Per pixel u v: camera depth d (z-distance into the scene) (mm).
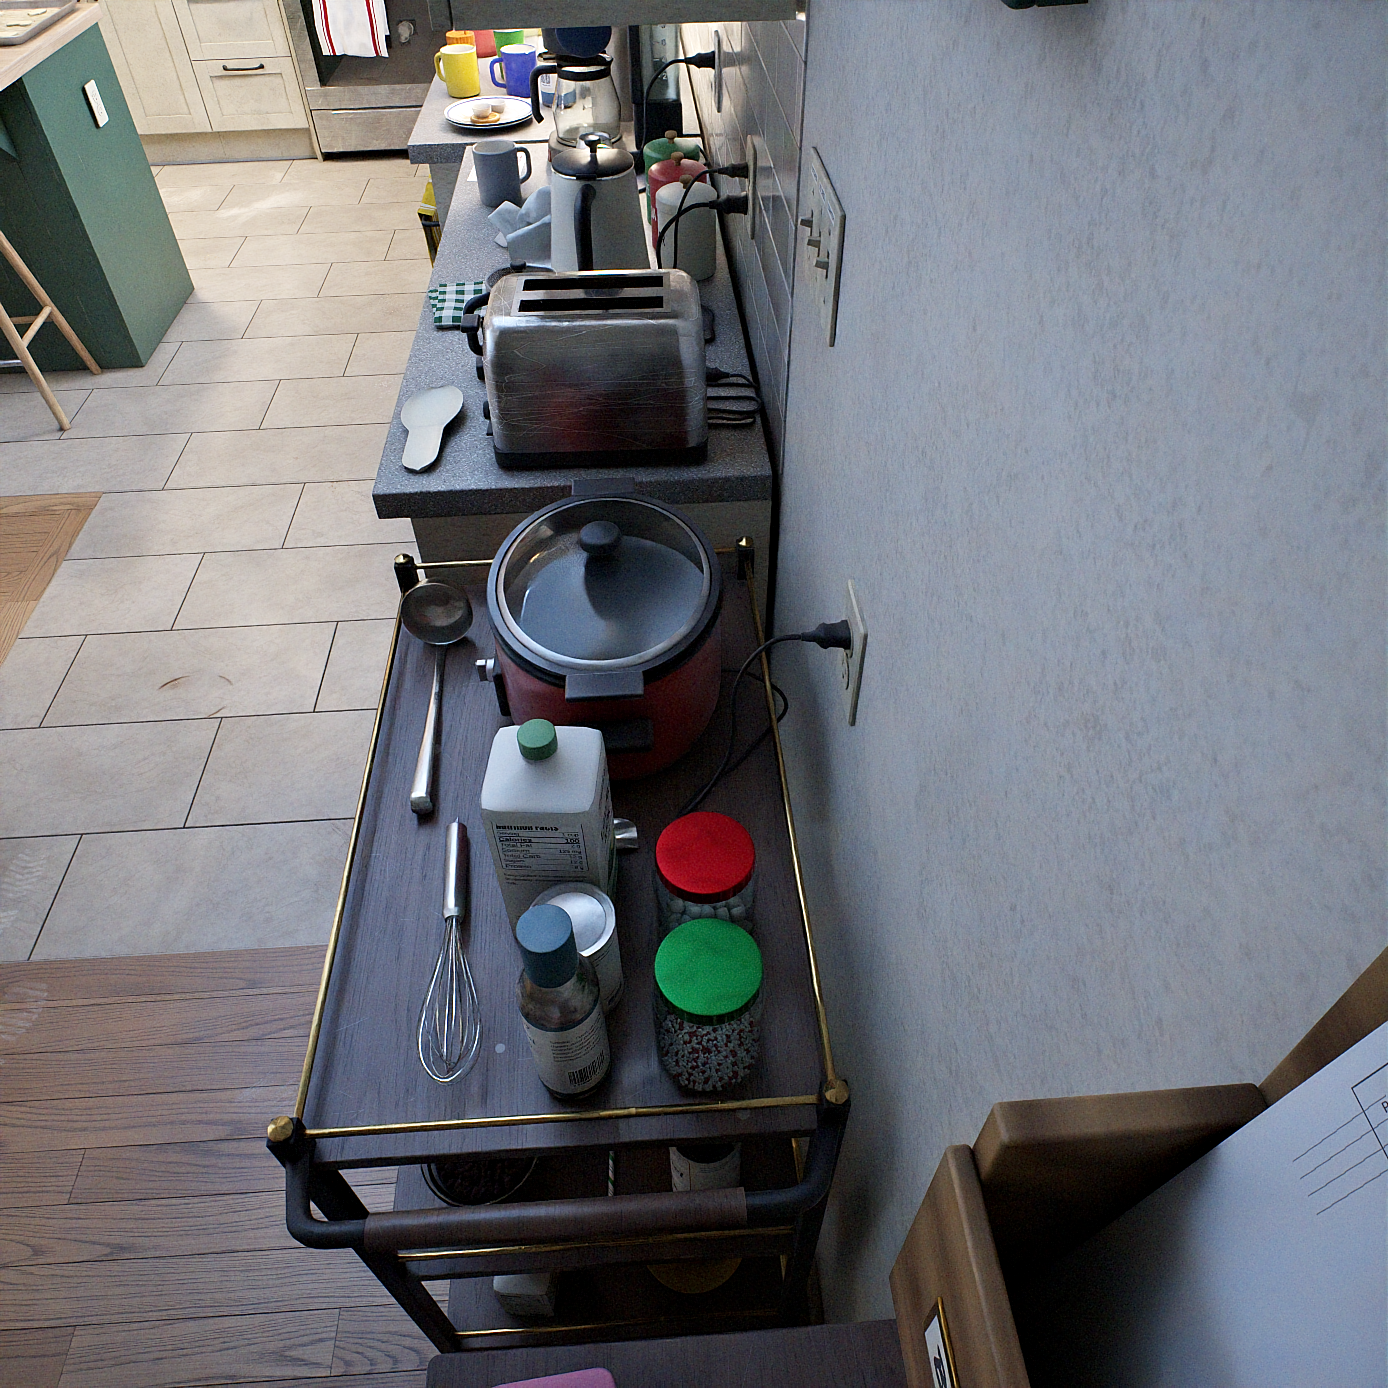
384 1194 1538
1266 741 289
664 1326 1287
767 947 937
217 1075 1671
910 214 626
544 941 696
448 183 2219
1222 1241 266
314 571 2593
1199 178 306
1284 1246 245
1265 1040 297
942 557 600
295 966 1810
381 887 988
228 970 1806
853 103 764
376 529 2715
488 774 826
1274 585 281
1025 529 466
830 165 864
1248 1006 305
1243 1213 260
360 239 4077
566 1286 1320
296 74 4464
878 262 715
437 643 1224
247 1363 1385
